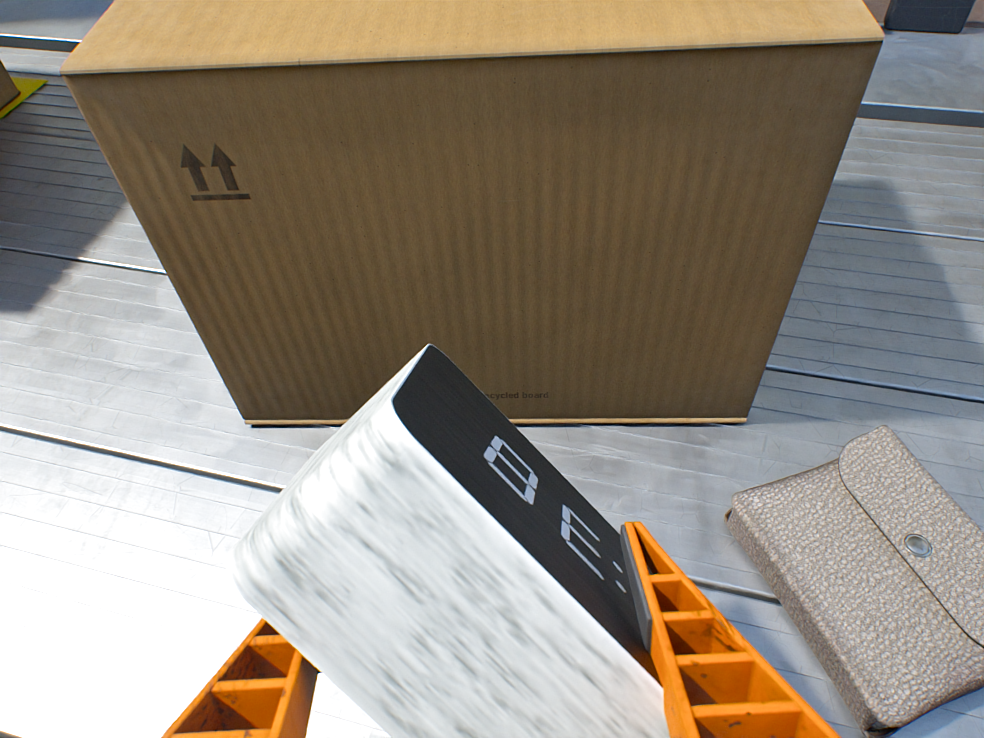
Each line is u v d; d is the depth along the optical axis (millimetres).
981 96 635
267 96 281
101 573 393
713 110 278
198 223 330
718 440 423
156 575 390
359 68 271
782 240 324
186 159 304
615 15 274
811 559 346
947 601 324
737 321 364
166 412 463
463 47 266
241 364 405
